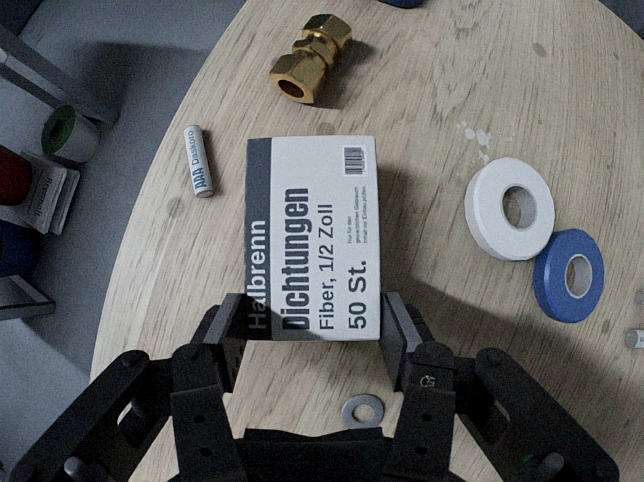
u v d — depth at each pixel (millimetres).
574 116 170
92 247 1093
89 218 1100
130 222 173
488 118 171
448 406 59
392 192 170
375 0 178
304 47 148
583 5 176
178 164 174
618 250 164
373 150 126
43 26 1196
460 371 83
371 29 176
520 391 66
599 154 168
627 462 151
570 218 167
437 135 171
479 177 155
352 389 165
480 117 171
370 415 164
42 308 992
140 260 172
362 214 124
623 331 161
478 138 170
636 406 155
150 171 174
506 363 77
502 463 63
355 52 175
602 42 173
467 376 81
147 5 1159
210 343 91
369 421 161
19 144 1141
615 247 164
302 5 178
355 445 58
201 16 1140
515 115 171
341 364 166
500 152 170
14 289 1099
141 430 74
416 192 170
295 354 167
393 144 171
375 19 177
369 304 123
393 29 176
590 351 161
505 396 66
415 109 172
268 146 127
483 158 170
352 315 123
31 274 1098
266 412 165
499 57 173
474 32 175
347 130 172
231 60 177
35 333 1083
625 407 156
